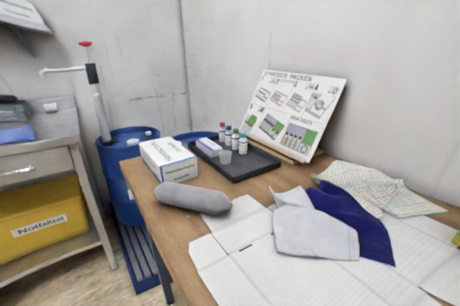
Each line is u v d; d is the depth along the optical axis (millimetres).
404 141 684
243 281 433
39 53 1385
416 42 608
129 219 1596
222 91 1499
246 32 1166
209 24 1434
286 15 934
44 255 1281
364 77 739
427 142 636
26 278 1438
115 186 1496
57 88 1474
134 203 1542
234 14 1208
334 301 389
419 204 618
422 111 628
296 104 908
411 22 610
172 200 616
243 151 923
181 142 1512
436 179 642
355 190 661
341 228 506
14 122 1260
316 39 850
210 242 522
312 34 858
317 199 586
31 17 1167
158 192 631
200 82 1730
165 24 1695
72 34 1426
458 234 493
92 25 1462
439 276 440
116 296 1280
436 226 547
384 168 757
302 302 390
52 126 1188
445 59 579
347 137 847
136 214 1580
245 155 921
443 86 588
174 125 2004
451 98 583
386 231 526
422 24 597
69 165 1096
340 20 754
